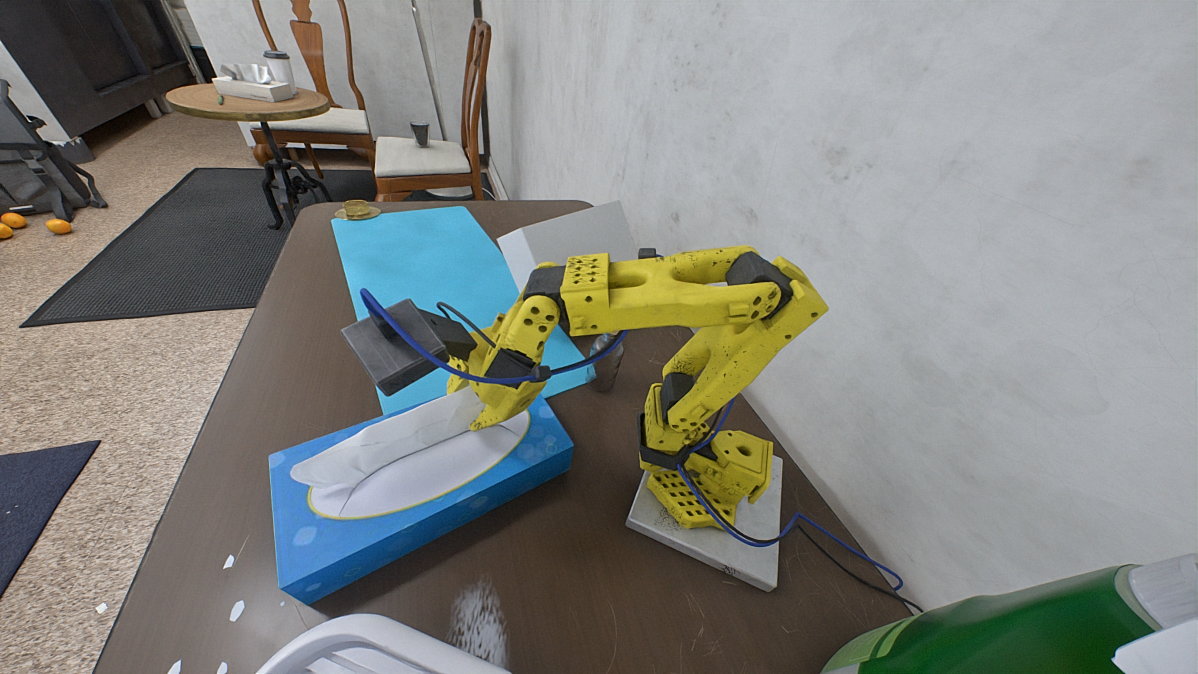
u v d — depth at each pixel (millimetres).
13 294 1398
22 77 1919
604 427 447
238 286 1602
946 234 319
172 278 1579
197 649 259
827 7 384
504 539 341
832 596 343
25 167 1679
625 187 871
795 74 429
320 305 535
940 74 307
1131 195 228
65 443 1035
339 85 2389
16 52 1888
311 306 531
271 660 161
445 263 652
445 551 327
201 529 313
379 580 305
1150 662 130
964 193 304
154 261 1643
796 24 419
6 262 1516
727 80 528
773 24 446
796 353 485
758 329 241
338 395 429
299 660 170
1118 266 237
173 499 326
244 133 2377
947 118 307
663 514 359
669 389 307
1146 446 236
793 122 441
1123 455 246
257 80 1516
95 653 747
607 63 867
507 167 2341
